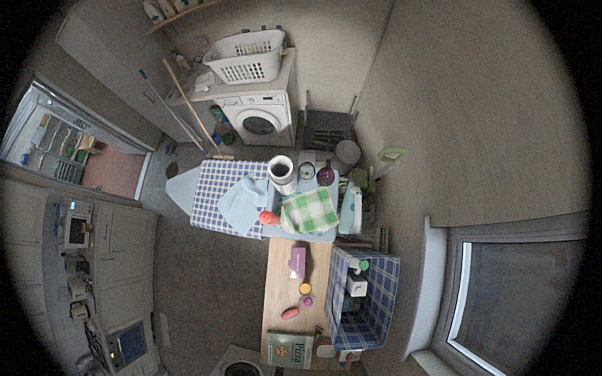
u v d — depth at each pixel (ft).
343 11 2.349
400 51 2.153
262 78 3.063
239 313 4.466
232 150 6.108
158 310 4.434
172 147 6.444
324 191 2.514
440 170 1.550
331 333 1.556
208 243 5.198
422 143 1.932
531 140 0.367
